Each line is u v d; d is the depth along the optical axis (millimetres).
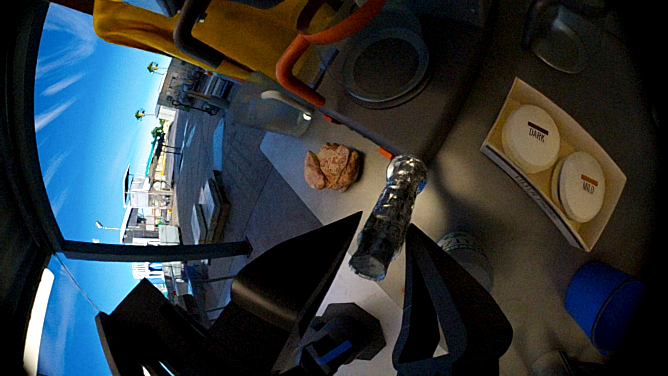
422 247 70
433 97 168
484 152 165
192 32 318
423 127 175
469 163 188
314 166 309
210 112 3868
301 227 1590
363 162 299
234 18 363
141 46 255
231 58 447
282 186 1827
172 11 91
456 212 194
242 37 413
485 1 79
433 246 68
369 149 294
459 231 187
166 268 4950
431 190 222
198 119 5892
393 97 189
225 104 3285
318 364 259
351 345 294
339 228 76
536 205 115
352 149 316
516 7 93
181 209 6675
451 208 200
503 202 150
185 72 8181
